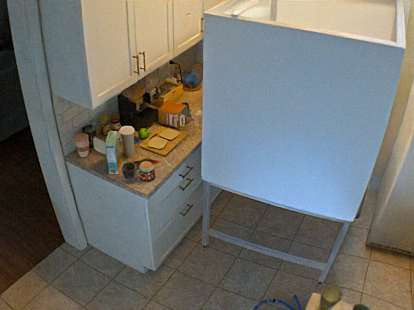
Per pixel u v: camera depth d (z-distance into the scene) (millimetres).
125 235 2252
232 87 2000
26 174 3344
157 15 2348
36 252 2437
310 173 1915
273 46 1808
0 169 3368
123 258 2402
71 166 2272
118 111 2692
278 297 2090
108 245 2434
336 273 2220
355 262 2286
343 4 2657
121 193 2088
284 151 1958
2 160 3509
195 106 2875
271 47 1815
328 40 1656
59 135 2200
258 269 2358
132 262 2360
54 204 2415
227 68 1979
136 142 2426
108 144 2069
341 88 1689
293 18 2899
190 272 2363
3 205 2890
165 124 2625
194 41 2816
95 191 2230
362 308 1135
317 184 1913
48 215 2853
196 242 2653
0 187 3114
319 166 1874
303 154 1903
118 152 2184
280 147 1963
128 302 2083
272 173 2043
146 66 2333
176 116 2548
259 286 2203
